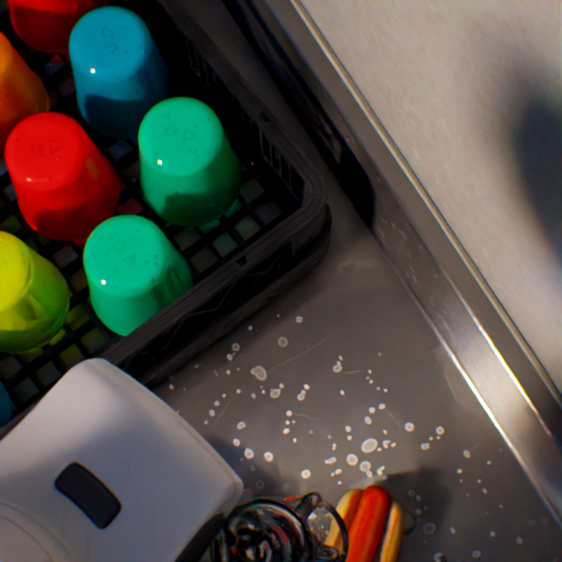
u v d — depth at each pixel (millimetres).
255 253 831
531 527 884
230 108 915
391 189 836
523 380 803
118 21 876
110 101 898
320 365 915
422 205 832
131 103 905
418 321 921
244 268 828
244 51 975
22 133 858
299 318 924
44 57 978
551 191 625
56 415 400
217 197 907
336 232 939
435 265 826
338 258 934
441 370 912
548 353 777
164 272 838
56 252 940
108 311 876
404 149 828
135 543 386
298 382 912
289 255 872
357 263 933
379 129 843
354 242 936
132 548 386
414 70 720
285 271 889
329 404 908
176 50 931
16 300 834
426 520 887
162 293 856
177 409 910
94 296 873
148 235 838
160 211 926
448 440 900
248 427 905
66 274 936
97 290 844
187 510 386
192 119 858
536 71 563
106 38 874
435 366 913
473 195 745
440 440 900
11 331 872
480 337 819
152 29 958
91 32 875
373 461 897
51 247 935
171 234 941
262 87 968
